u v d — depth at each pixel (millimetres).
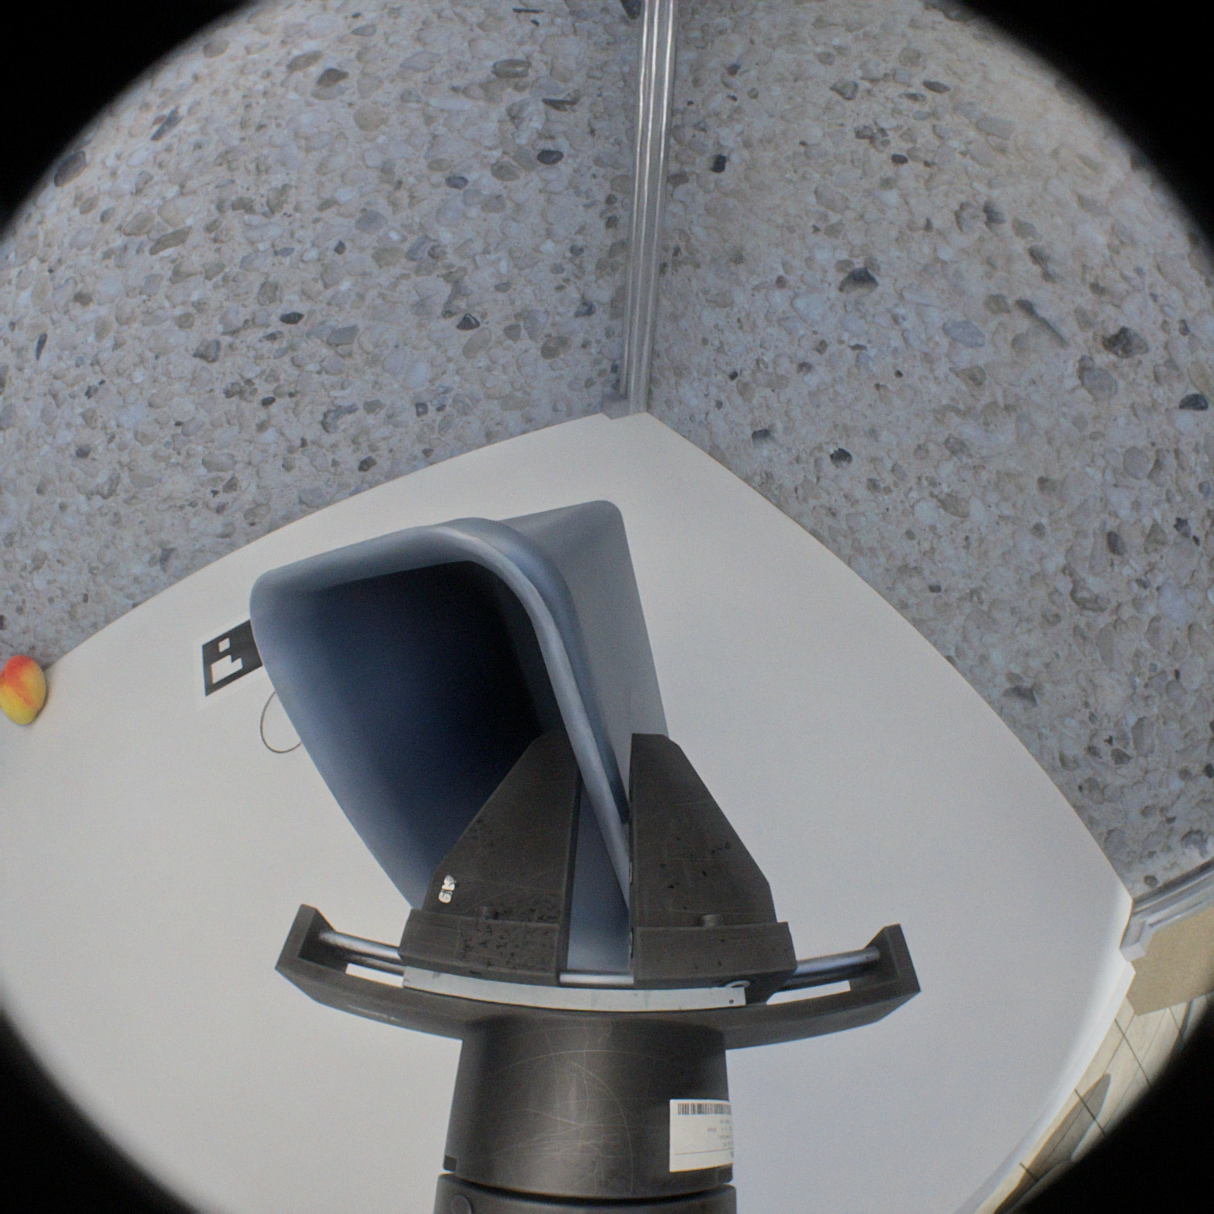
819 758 342
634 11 212
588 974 91
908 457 359
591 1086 55
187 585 432
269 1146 126
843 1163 144
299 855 277
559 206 400
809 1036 85
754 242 370
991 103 104
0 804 213
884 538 420
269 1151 123
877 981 85
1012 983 208
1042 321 195
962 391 285
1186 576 159
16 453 198
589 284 495
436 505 512
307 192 258
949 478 332
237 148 181
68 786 261
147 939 204
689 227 421
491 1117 51
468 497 521
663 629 415
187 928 222
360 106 215
